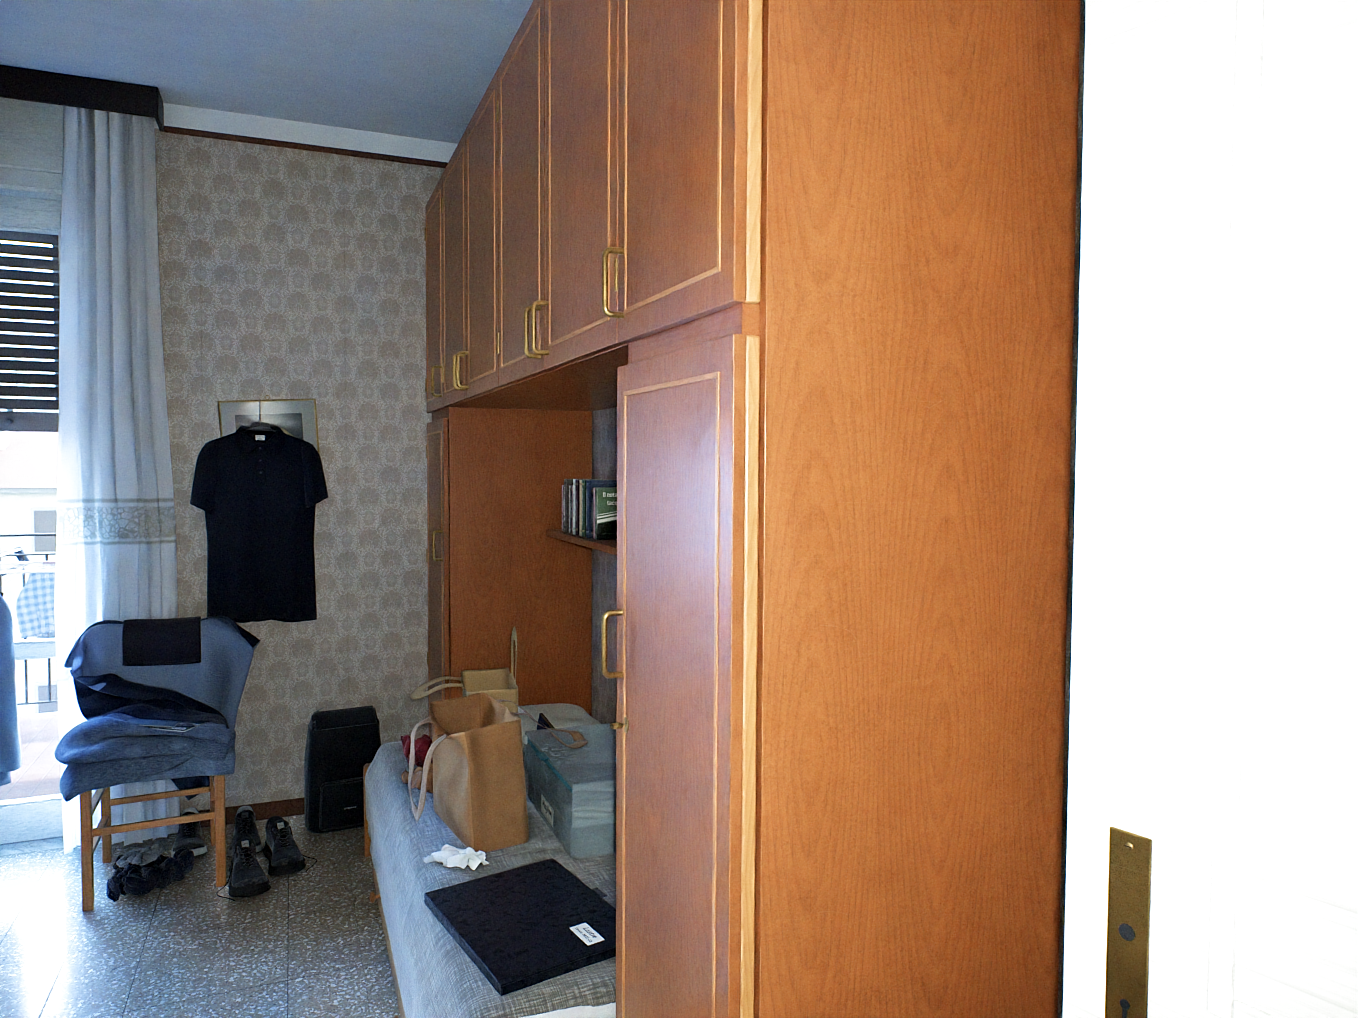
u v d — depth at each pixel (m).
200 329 3.592
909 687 1.335
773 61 1.209
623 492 1.601
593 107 1.742
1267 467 0.726
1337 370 0.687
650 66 1.467
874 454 1.296
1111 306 0.824
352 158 3.784
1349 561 0.684
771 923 1.260
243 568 3.642
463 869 2.298
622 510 1.614
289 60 3.137
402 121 3.693
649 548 1.495
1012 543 1.400
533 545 3.647
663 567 1.439
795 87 1.223
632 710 1.578
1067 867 0.869
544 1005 1.736
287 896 3.083
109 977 2.591
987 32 1.344
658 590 1.460
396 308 3.875
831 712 1.285
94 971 2.621
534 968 1.814
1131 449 0.813
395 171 3.852
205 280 3.592
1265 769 0.732
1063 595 1.445
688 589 1.349
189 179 3.557
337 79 3.291
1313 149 0.697
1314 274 0.698
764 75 1.216
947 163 1.325
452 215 3.247
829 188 1.250
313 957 2.703
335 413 3.798
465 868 2.305
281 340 3.707
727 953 1.241
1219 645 0.754
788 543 1.247
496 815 2.415
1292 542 0.713
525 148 2.242
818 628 1.271
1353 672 0.683
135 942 2.781
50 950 2.732
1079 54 1.428
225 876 3.153
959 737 1.375
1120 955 0.826
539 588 3.664
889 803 1.330
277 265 3.690
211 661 3.446
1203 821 0.770
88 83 3.276
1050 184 1.402
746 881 1.243
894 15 1.280
